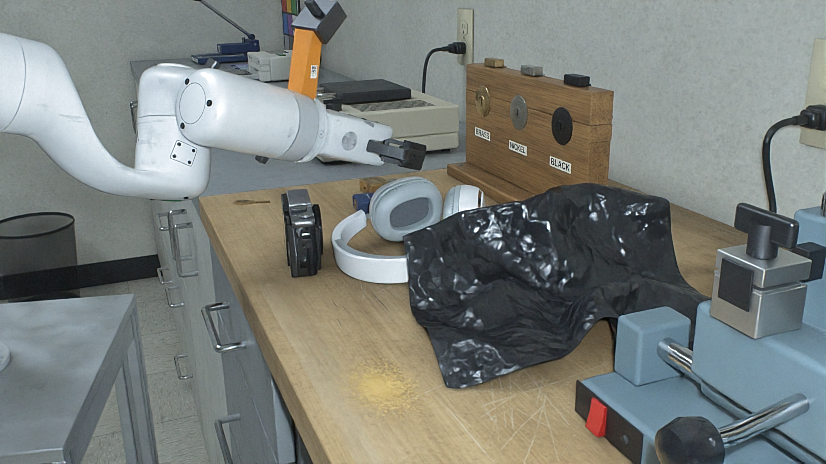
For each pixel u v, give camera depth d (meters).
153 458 1.223
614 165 1.191
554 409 0.576
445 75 1.731
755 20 0.901
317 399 0.595
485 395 0.597
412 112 1.341
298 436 0.794
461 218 0.795
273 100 0.760
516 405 0.582
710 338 0.453
